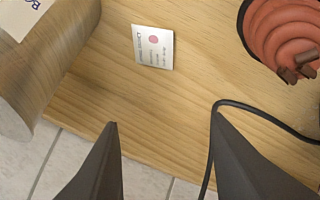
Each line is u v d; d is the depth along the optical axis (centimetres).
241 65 21.4
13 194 23.1
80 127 27.5
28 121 14.4
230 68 22.0
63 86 29.0
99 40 24.2
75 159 27.3
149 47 22.0
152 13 19.9
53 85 16.9
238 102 24.9
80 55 26.9
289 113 24.1
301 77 12.4
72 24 17.2
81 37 18.9
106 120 28.8
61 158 26.8
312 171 32.0
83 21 18.4
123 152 27.9
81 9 17.9
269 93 22.9
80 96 29.1
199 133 31.7
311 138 26.1
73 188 5.7
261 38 12.4
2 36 12.8
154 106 30.4
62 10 16.2
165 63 23.1
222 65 22.1
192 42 21.1
